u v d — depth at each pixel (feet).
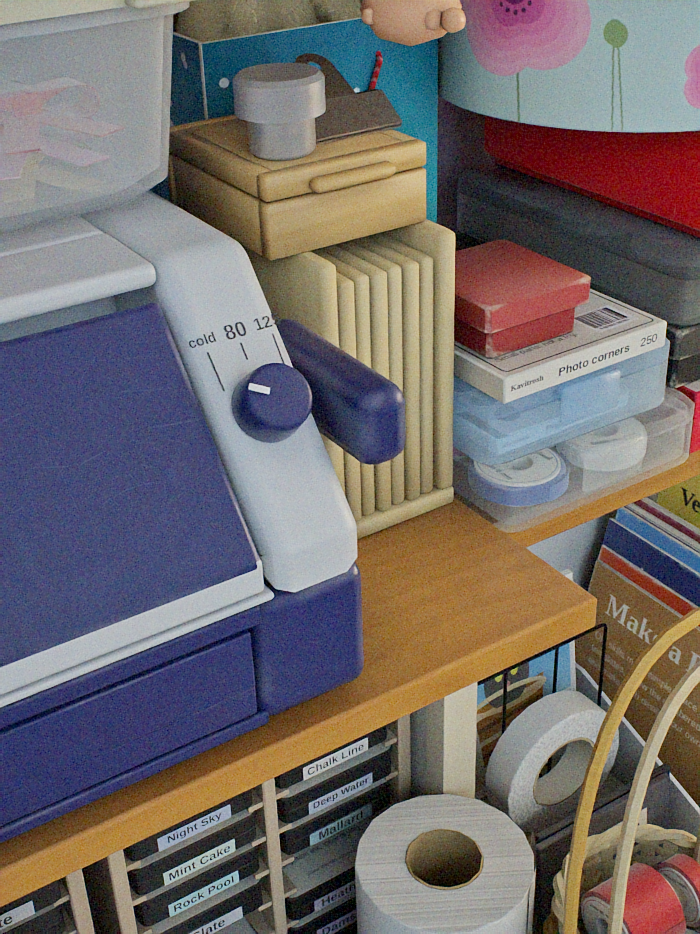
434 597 1.603
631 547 2.918
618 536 2.950
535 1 1.714
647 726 2.899
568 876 2.042
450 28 1.141
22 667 1.163
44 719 1.203
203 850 2.258
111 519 1.221
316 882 2.485
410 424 1.692
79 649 1.191
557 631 1.572
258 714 1.366
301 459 1.317
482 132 2.430
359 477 1.681
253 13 1.867
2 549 1.173
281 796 2.314
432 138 1.964
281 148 1.507
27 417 1.213
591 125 1.757
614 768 2.837
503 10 1.753
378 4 1.155
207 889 2.313
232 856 2.321
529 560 1.667
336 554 1.324
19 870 1.248
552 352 1.704
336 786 2.384
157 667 1.261
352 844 2.567
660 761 2.694
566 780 2.706
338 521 1.316
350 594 1.360
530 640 1.549
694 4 1.658
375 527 1.731
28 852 1.257
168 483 1.253
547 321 1.718
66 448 1.221
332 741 1.425
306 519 1.302
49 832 1.280
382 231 1.594
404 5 1.141
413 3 1.140
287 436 1.296
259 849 2.395
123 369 1.264
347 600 1.362
